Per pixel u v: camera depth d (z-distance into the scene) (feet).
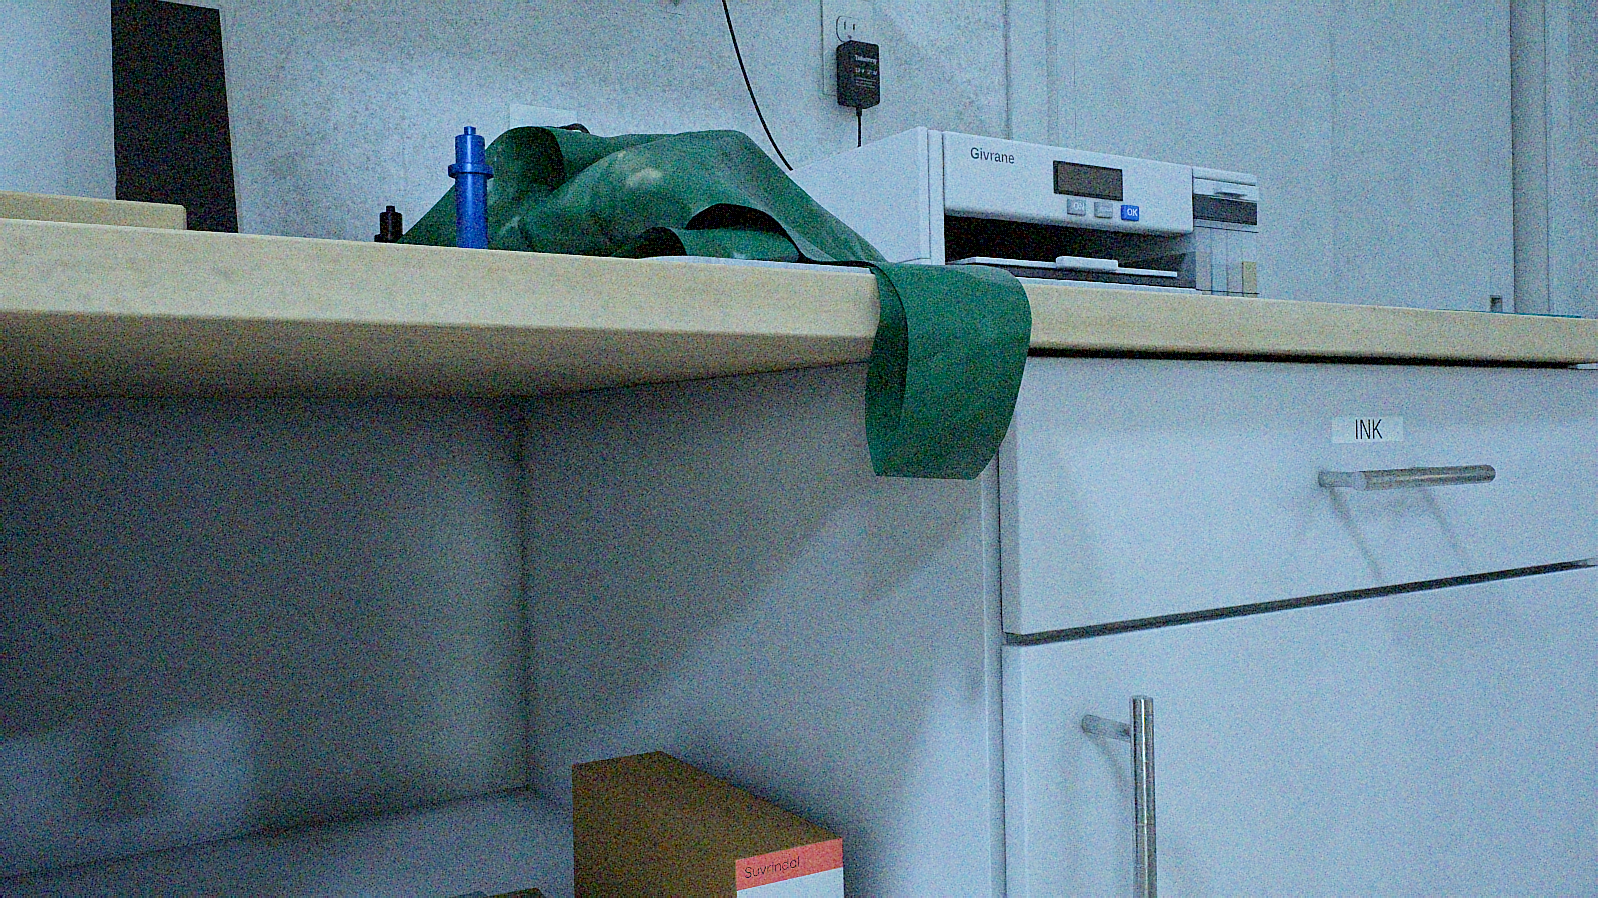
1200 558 2.405
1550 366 3.278
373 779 3.800
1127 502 2.301
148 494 3.483
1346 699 2.643
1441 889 2.822
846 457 2.533
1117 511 2.287
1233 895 2.448
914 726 2.366
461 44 4.017
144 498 3.477
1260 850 2.492
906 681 2.384
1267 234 6.241
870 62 4.726
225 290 1.431
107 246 1.368
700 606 3.057
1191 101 5.951
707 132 2.484
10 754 3.307
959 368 1.892
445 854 3.392
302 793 3.692
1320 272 6.463
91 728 3.406
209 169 2.708
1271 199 6.259
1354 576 2.661
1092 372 2.255
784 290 1.829
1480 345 2.797
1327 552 2.613
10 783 3.307
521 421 4.030
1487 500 2.932
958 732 2.260
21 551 3.323
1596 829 3.185
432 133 3.965
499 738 4.009
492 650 3.999
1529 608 3.026
